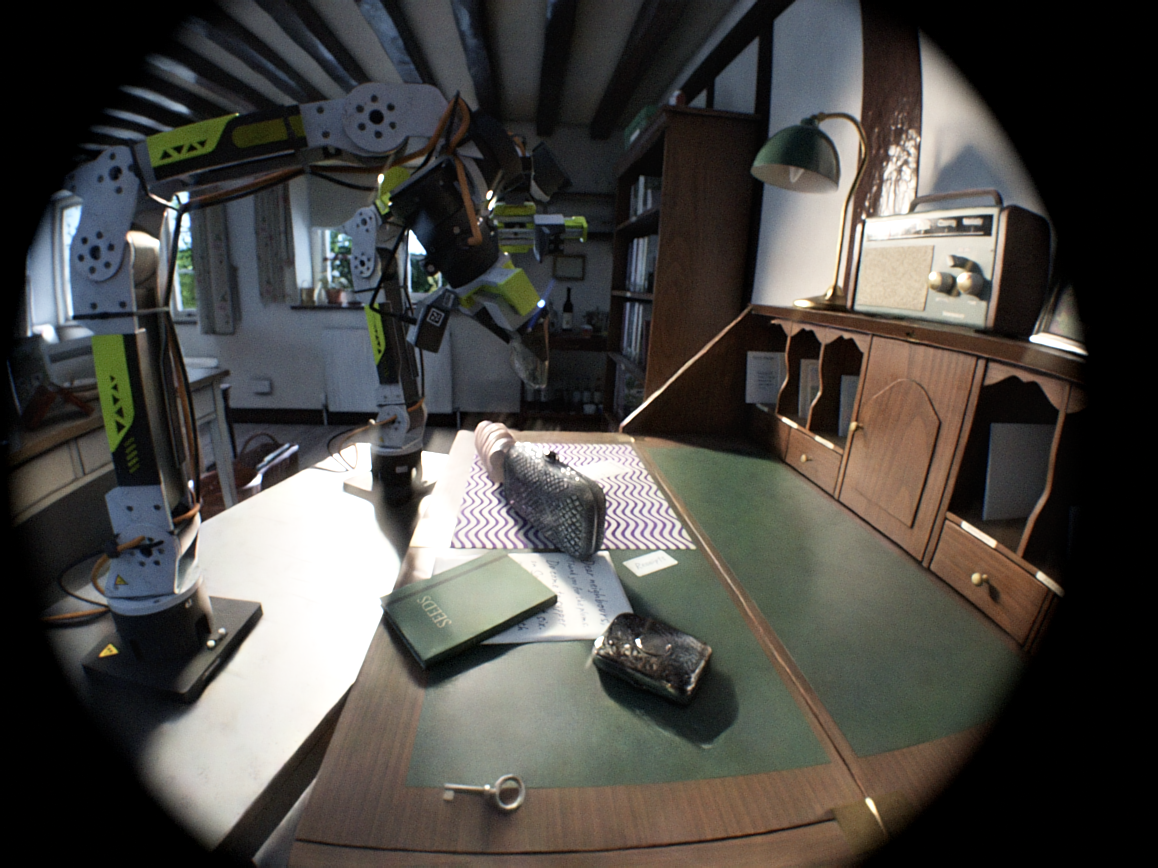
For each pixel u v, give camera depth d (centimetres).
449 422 361.5
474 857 25.1
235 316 331.3
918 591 50.5
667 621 46.6
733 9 152.6
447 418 360.5
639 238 205.6
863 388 68.7
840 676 39.0
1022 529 47.2
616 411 238.8
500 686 38.3
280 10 141.9
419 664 40.2
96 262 31.7
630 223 192.3
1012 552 42.7
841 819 26.3
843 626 45.4
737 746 32.8
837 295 88.0
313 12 157.5
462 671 39.7
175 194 37.1
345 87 220.5
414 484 84.3
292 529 70.3
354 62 207.5
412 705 36.0
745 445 100.4
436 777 30.1
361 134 35.3
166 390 40.2
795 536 63.3
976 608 46.7
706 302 155.3
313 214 339.2
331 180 40.6
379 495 80.0
